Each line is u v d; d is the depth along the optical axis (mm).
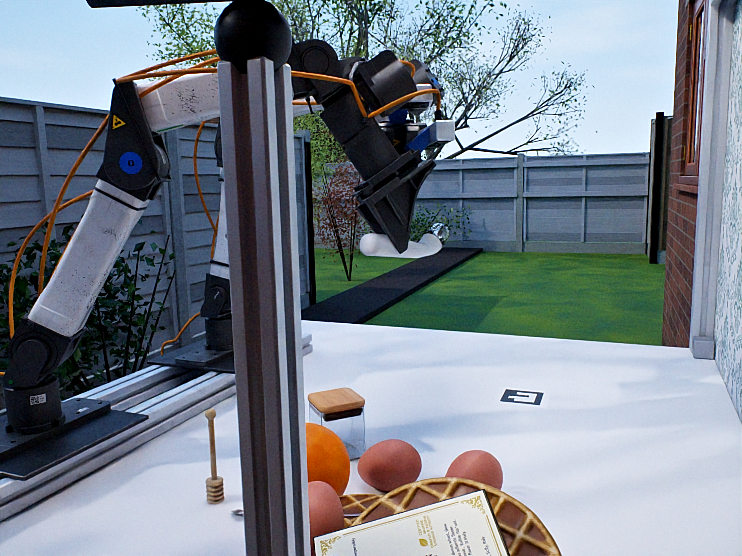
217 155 1080
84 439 794
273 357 233
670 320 3724
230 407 1027
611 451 830
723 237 1177
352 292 6139
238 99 224
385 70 796
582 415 957
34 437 778
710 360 1221
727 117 1188
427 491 508
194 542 642
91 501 731
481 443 865
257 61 217
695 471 769
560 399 1027
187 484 767
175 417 948
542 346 1349
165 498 734
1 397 2794
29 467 718
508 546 459
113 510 709
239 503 718
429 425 932
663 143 7759
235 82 222
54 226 3000
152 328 2787
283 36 220
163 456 847
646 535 635
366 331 1521
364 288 6350
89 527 675
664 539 628
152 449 871
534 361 1242
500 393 1062
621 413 961
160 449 870
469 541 428
